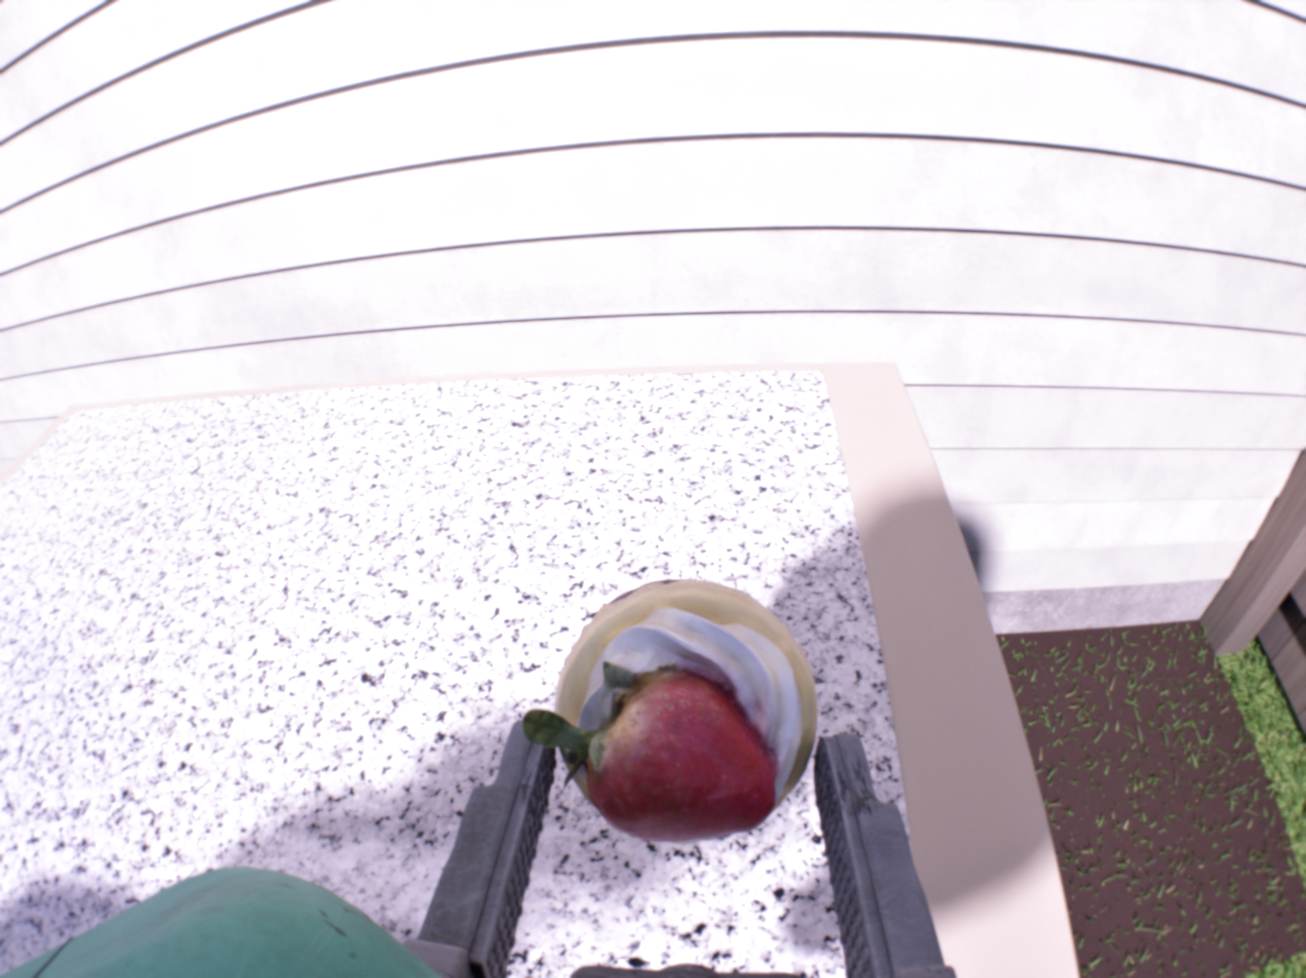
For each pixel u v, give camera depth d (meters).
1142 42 0.540
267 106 0.696
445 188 0.760
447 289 0.850
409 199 0.771
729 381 0.652
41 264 0.855
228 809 0.329
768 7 0.594
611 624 0.174
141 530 0.546
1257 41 0.495
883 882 0.115
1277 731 0.911
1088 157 0.645
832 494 0.510
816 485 0.520
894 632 0.404
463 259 0.823
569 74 0.663
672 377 0.666
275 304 0.884
